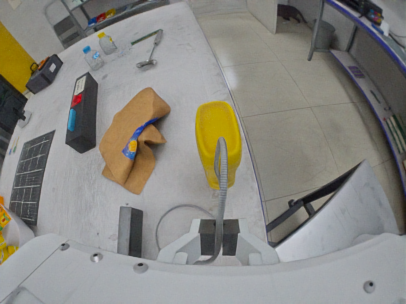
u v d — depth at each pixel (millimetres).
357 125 859
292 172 920
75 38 2089
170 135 340
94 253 62
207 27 1838
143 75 449
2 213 260
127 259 61
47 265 52
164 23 589
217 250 98
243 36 1592
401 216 420
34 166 430
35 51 2042
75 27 1914
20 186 418
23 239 266
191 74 401
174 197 287
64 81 607
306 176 880
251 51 1449
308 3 1192
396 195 513
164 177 307
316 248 249
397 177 551
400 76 387
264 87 1229
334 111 971
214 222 96
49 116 521
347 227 236
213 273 51
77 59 676
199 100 359
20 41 1740
